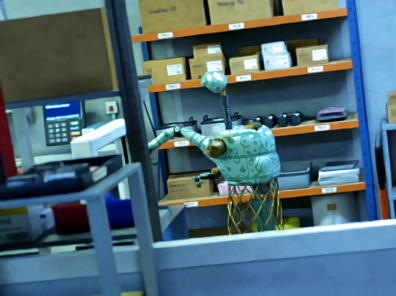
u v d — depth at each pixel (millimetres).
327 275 2297
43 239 2505
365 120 7038
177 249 2323
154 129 7238
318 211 6911
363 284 2292
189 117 7239
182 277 2340
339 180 6746
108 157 2228
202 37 7073
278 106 7140
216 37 7062
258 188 5272
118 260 2348
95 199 1931
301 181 6769
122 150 5432
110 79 2362
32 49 2362
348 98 7063
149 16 6630
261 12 6535
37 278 2385
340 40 6965
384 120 6996
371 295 2297
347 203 6876
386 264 2273
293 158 7228
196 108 7215
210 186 6971
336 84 7050
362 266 2281
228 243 2305
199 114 7224
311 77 7057
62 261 2366
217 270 2325
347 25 6929
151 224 2383
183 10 6596
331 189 6731
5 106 2391
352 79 7024
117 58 2285
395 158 7140
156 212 2389
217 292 2340
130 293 2312
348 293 2302
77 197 1923
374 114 7074
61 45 2353
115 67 2292
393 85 7004
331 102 7088
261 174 5163
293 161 7234
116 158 2171
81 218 2529
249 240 2297
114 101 7240
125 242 2825
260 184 5267
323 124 6620
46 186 1951
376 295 2296
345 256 2280
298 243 2285
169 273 2342
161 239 2415
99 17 2326
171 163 7347
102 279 1974
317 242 2279
